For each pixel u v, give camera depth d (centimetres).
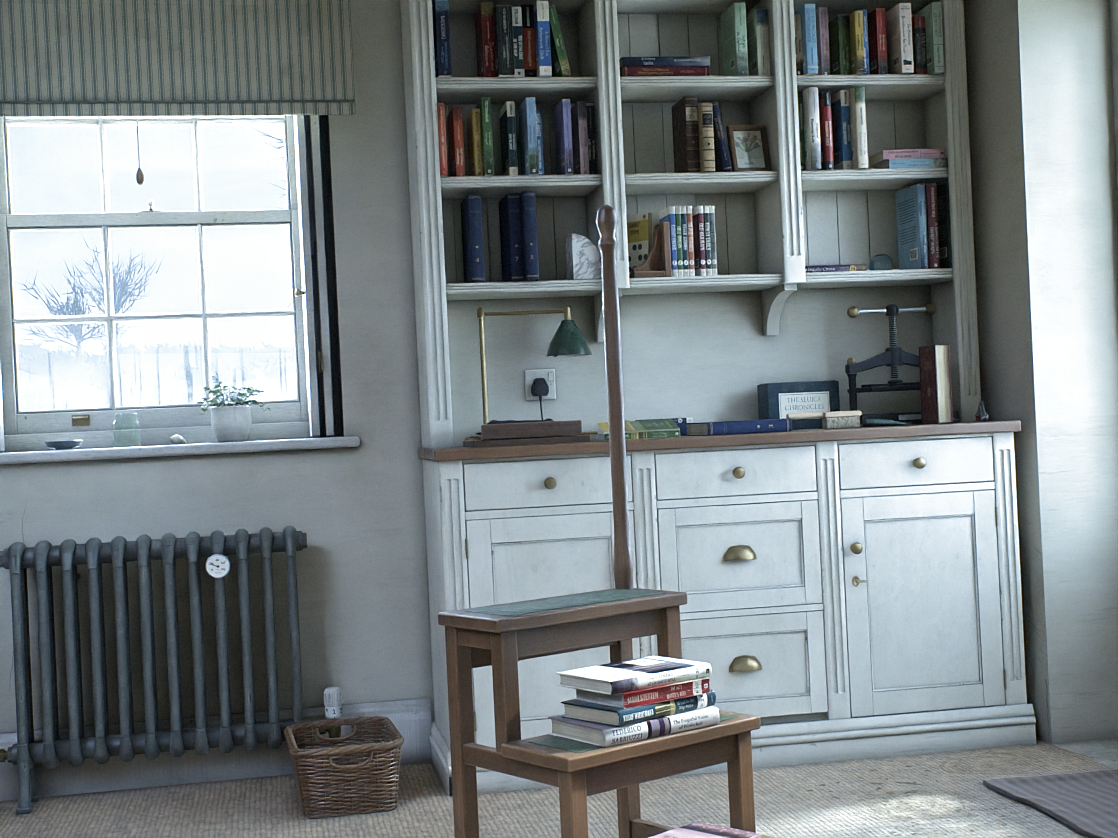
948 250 429.0
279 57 409.7
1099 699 409.8
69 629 388.3
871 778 378.0
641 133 433.0
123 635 390.9
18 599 386.3
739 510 395.0
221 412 413.9
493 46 406.1
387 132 421.2
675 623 271.3
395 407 421.1
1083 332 409.7
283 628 415.2
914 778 376.1
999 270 423.3
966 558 407.0
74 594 393.6
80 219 434.5
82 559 392.4
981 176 431.3
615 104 408.5
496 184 403.8
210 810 377.7
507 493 383.9
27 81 398.1
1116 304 411.5
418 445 422.2
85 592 405.9
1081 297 409.7
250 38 408.7
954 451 405.8
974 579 407.4
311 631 416.5
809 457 398.5
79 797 399.0
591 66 414.7
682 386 436.0
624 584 279.6
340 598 418.0
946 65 425.4
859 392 429.2
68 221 434.0
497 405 426.2
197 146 445.7
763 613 396.0
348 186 419.2
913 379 448.8
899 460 403.0
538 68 405.9
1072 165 409.5
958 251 426.0
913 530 404.3
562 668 386.9
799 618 397.7
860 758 399.0
